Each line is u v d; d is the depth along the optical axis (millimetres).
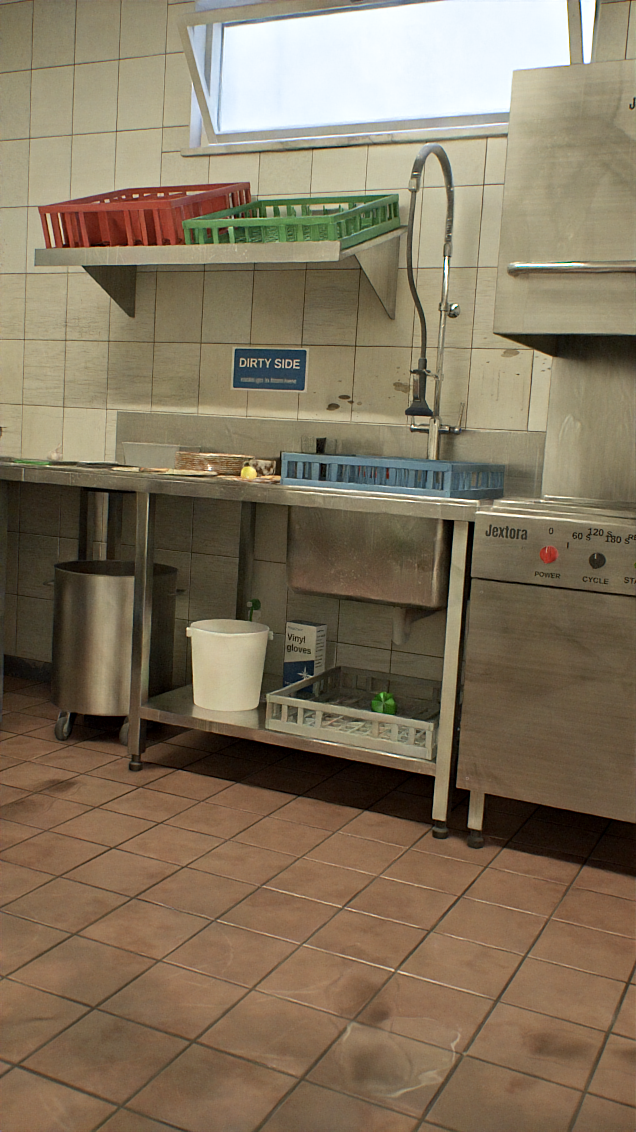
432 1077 1767
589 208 2506
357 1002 1988
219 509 3856
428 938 2262
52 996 1947
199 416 3836
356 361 3582
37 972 2028
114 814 2875
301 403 3682
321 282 3614
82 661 3425
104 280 3761
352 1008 1966
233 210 3455
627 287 2484
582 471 3190
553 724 2637
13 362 4205
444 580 2868
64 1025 1856
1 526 3409
